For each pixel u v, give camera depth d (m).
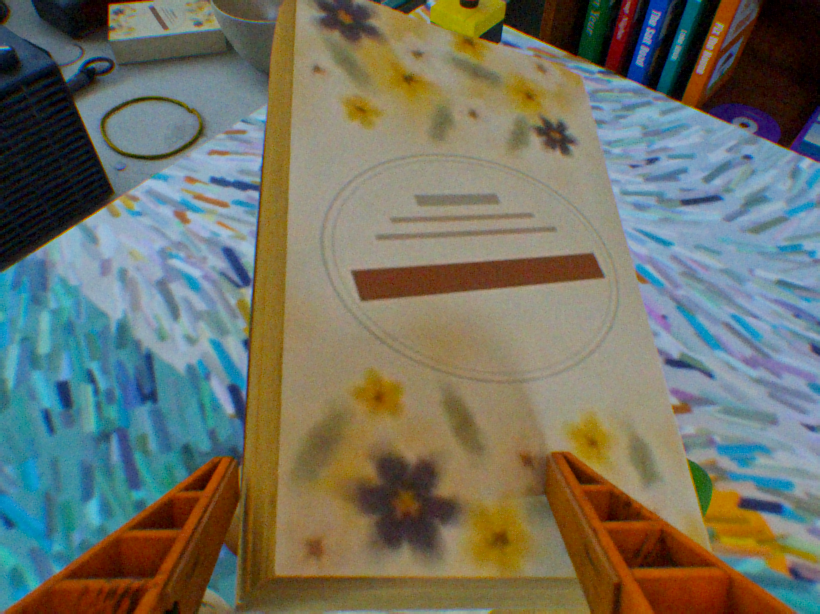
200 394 0.567
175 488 0.137
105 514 0.504
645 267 0.662
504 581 0.145
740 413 0.567
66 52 1.115
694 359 0.599
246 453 0.162
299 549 0.128
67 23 1.111
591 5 1.142
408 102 0.206
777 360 0.600
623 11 1.117
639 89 0.837
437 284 0.174
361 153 0.187
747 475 0.534
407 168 0.191
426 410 0.154
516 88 0.231
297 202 0.169
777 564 0.493
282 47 0.208
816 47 1.182
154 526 0.129
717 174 0.746
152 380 0.574
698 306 0.635
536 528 0.150
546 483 0.154
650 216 0.705
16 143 0.803
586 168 0.224
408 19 0.226
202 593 0.123
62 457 0.530
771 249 0.680
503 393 0.165
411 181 0.189
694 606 0.109
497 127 0.217
